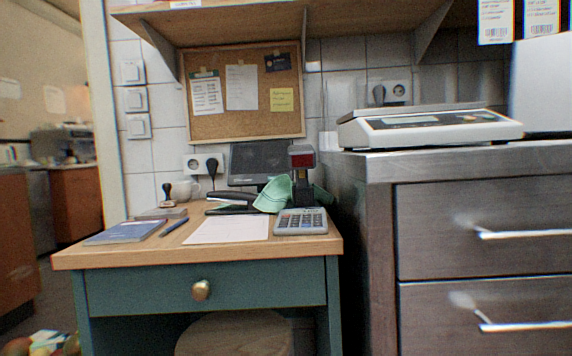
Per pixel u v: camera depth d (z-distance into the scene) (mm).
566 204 419
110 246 540
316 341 1036
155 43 839
